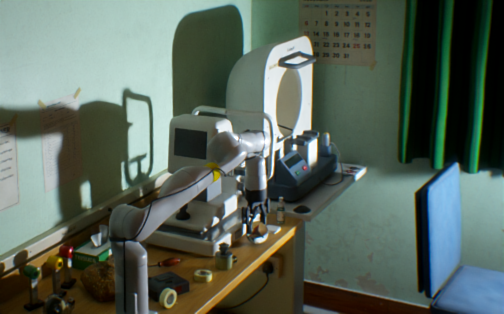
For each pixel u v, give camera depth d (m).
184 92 3.346
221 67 3.621
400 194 3.635
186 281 2.448
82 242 2.749
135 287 2.202
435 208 2.960
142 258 2.196
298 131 3.524
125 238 2.171
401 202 3.640
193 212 2.828
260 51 3.291
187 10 3.296
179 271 2.604
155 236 2.778
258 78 3.205
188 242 2.709
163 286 2.411
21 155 2.482
